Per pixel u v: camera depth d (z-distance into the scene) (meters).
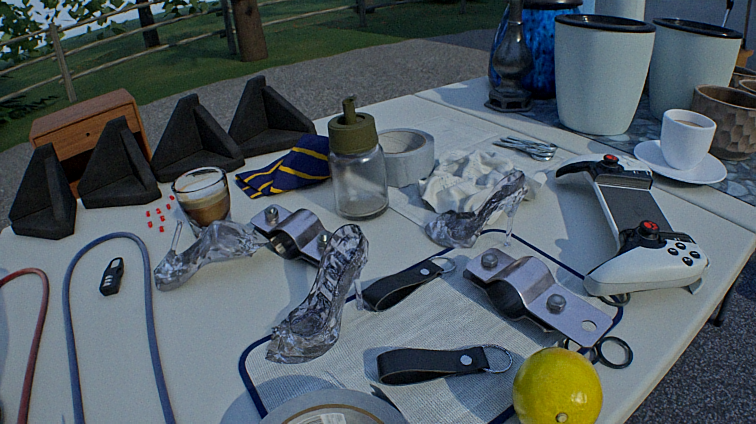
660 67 0.705
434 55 4.861
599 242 0.453
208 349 0.362
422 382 0.317
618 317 0.353
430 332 0.362
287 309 0.402
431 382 0.318
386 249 0.474
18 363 0.341
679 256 0.348
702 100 0.594
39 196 0.577
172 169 0.666
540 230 0.482
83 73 5.140
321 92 3.787
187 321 0.393
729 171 0.570
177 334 0.378
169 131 0.664
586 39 0.615
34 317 0.400
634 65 0.613
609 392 0.294
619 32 0.583
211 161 0.678
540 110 0.828
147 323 0.381
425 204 0.547
